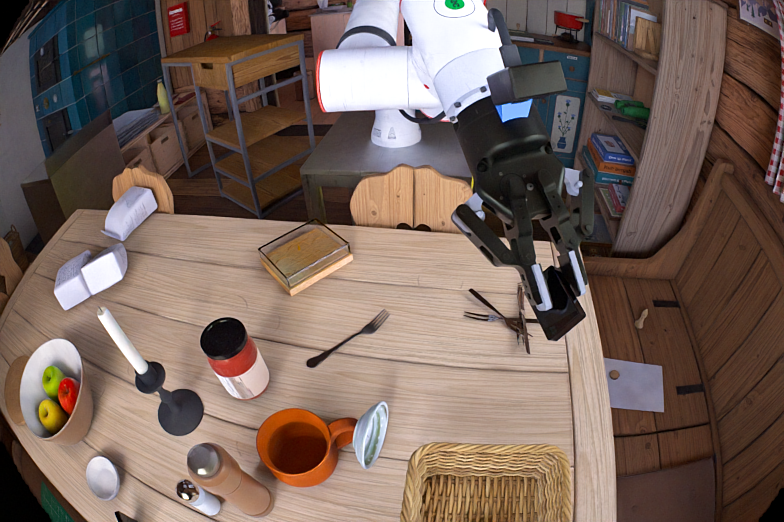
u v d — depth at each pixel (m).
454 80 0.310
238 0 2.442
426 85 0.411
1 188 1.678
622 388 0.857
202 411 0.533
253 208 2.246
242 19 2.553
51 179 1.334
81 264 0.707
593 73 1.623
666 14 0.785
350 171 1.036
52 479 0.327
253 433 0.516
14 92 1.540
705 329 0.898
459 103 0.316
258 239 0.876
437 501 0.438
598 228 1.949
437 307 0.713
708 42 0.786
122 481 0.402
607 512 0.391
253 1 2.447
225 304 0.721
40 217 1.521
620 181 1.599
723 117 0.895
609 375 0.893
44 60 1.667
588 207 0.313
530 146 0.303
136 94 2.511
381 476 0.472
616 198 1.473
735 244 0.809
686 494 0.559
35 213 1.507
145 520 0.359
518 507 0.418
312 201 1.124
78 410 0.409
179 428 0.500
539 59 2.107
